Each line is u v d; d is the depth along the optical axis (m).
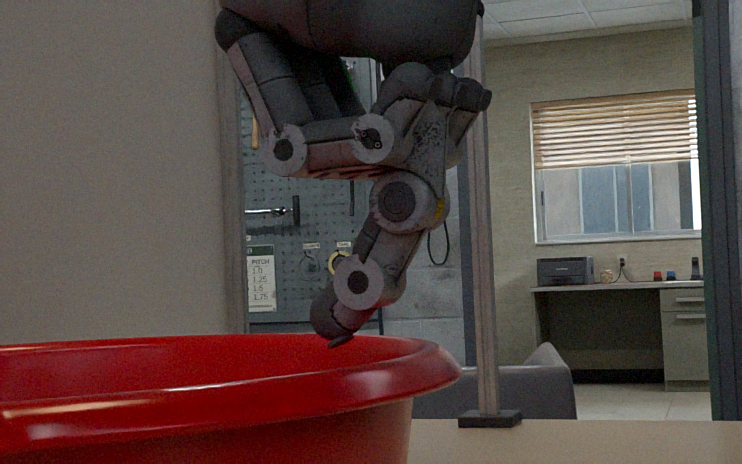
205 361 0.721
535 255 8.961
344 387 0.427
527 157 8.988
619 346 8.730
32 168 1.039
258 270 4.854
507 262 9.023
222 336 0.724
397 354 0.603
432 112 0.513
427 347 0.536
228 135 1.419
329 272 4.767
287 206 4.823
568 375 2.282
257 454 0.423
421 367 0.477
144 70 1.244
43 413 0.370
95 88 1.147
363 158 0.493
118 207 1.177
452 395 2.291
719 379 4.460
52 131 1.072
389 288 0.527
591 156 8.881
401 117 0.490
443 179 0.521
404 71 0.486
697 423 1.248
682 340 7.993
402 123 0.492
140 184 1.222
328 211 4.771
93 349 0.731
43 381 0.722
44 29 1.070
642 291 8.686
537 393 2.275
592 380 8.824
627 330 8.714
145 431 0.376
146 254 1.227
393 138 0.487
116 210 1.173
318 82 0.543
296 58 0.542
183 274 1.306
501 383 2.284
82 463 0.390
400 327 4.703
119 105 1.190
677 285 7.994
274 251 4.835
